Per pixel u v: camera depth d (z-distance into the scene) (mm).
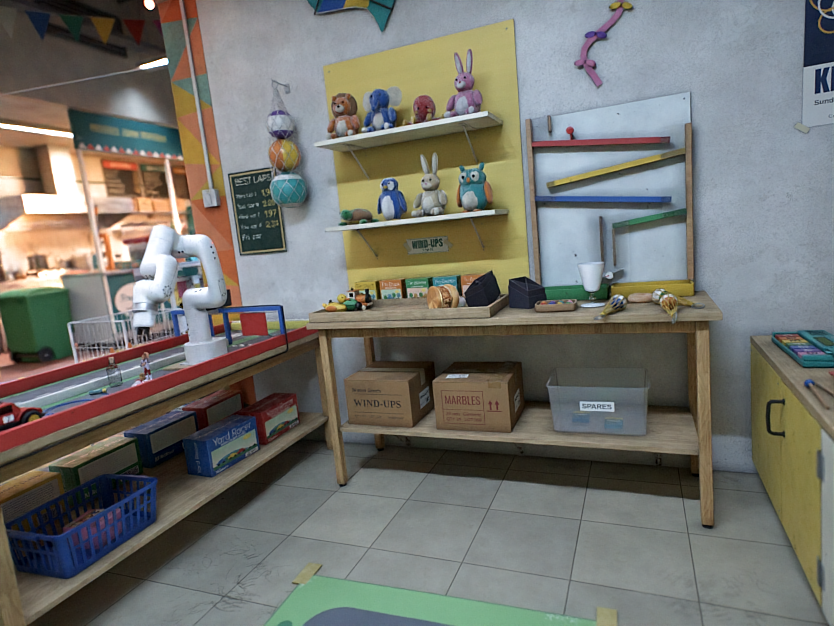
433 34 2248
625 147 2035
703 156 1958
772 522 1762
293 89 2539
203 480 2073
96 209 6308
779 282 1937
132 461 2162
